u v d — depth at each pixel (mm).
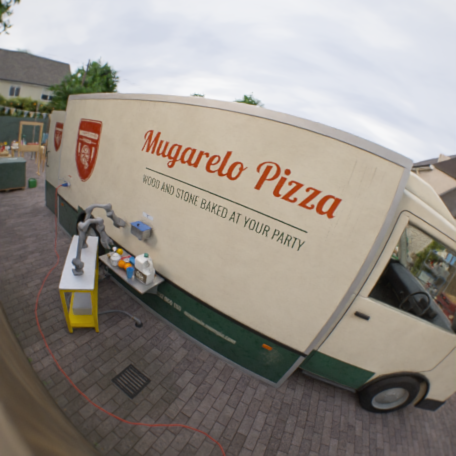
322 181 1216
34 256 2166
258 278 1530
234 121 1382
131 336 1804
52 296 1784
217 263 1662
